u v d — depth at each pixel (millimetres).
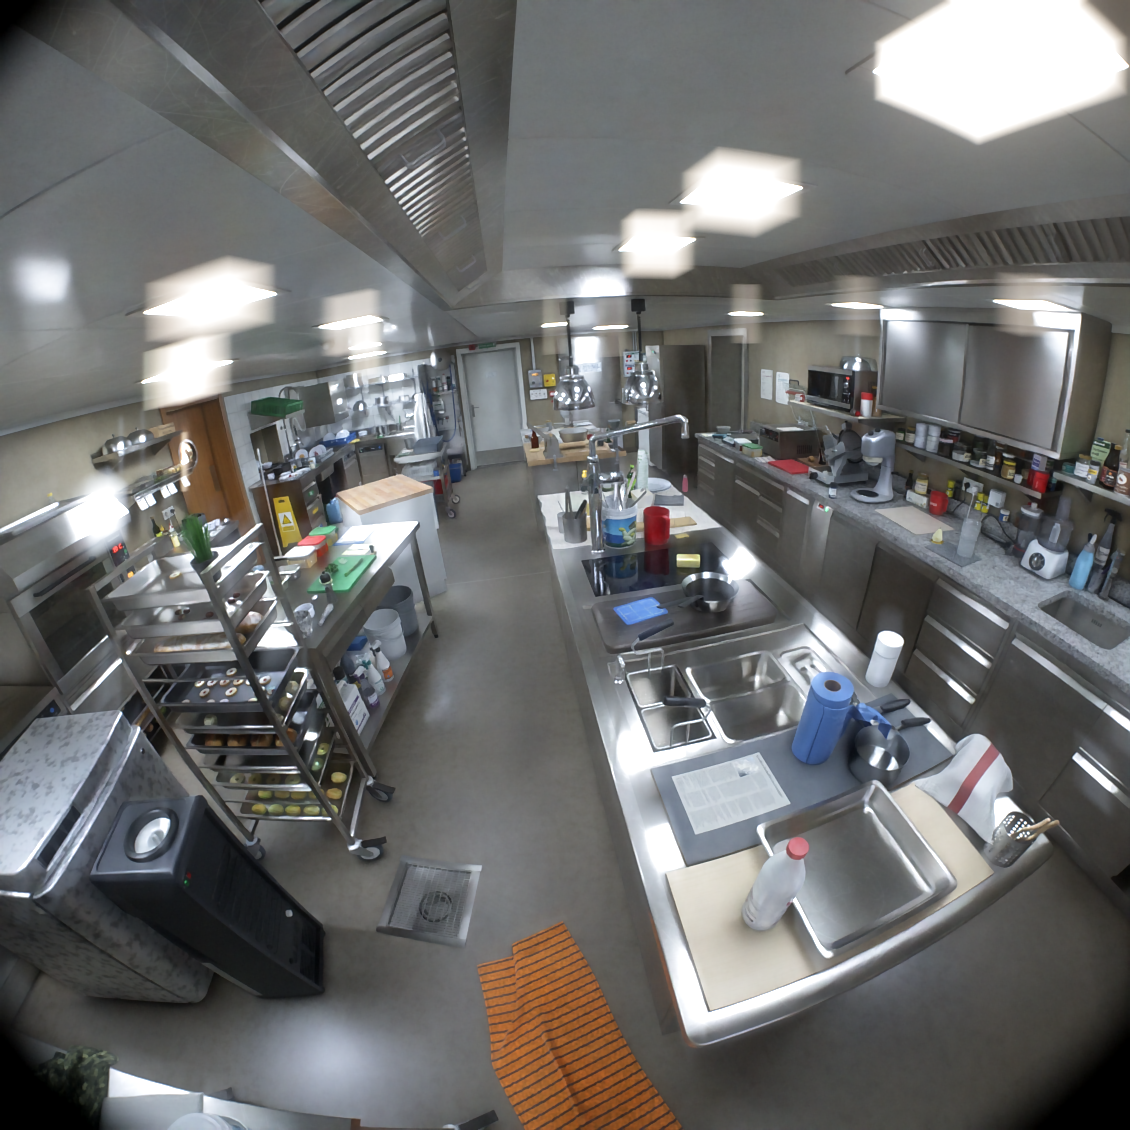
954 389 1898
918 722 1015
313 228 610
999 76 301
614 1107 753
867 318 2835
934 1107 528
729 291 2301
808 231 1355
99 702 1603
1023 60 254
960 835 697
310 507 4855
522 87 512
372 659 2705
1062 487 1566
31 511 1708
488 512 5680
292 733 1421
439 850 1687
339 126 375
